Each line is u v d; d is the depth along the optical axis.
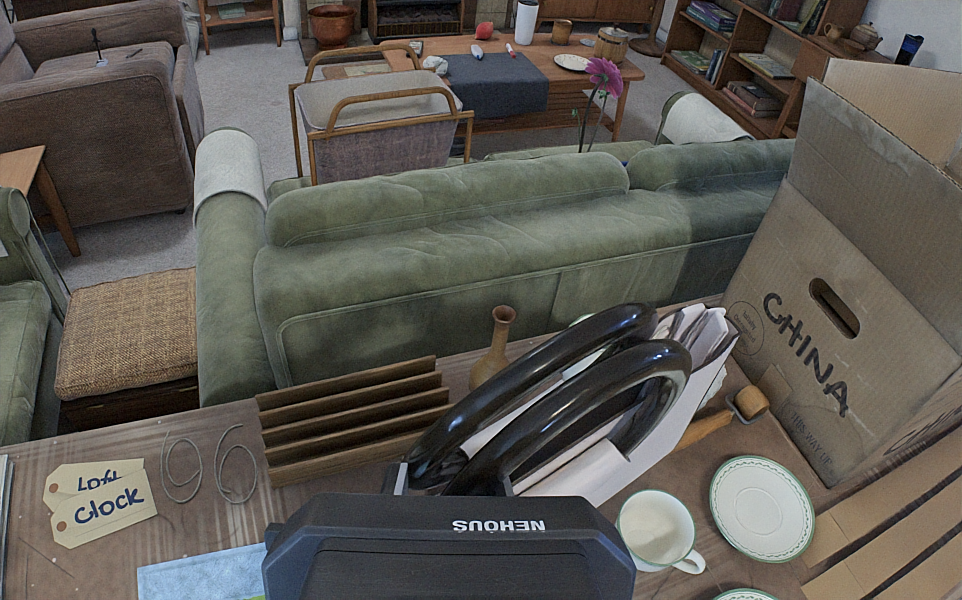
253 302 0.951
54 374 1.179
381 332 0.801
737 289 0.771
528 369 0.223
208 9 3.054
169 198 1.881
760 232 0.710
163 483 0.574
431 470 0.250
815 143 0.574
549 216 0.892
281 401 0.650
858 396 0.595
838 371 0.620
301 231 0.770
